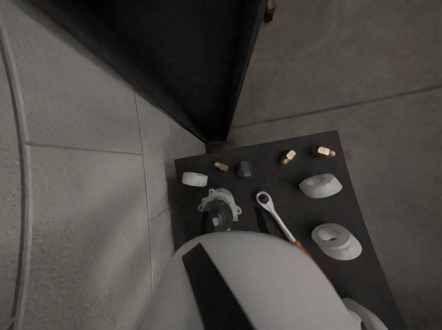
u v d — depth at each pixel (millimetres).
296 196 346
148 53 375
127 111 353
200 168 384
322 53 1278
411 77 1188
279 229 348
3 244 165
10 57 192
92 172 249
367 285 323
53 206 199
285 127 1293
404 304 1148
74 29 229
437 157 1148
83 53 276
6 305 167
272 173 355
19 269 174
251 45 283
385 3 1236
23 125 187
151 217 386
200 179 320
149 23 309
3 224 166
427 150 1156
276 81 1322
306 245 339
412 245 1148
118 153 306
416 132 1168
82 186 232
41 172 193
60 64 236
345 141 1223
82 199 230
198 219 379
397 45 1210
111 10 286
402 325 315
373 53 1228
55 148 209
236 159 370
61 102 226
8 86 184
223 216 251
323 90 1263
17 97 188
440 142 1150
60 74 233
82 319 225
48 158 201
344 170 334
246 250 50
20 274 174
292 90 1299
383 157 1185
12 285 170
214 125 1071
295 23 1321
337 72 1255
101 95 291
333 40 1271
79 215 225
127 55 333
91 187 244
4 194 168
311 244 338
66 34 256
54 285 197
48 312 193
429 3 1201
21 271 175
